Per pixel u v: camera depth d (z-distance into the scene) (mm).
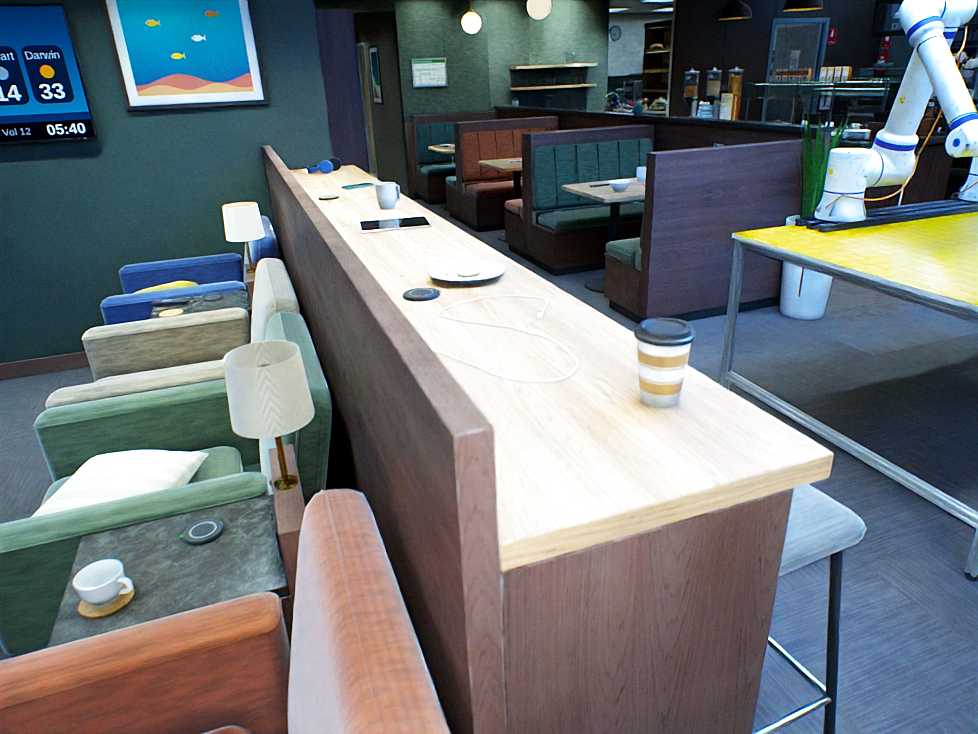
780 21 10060
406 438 928
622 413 1008
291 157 4002
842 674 1801
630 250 4283
